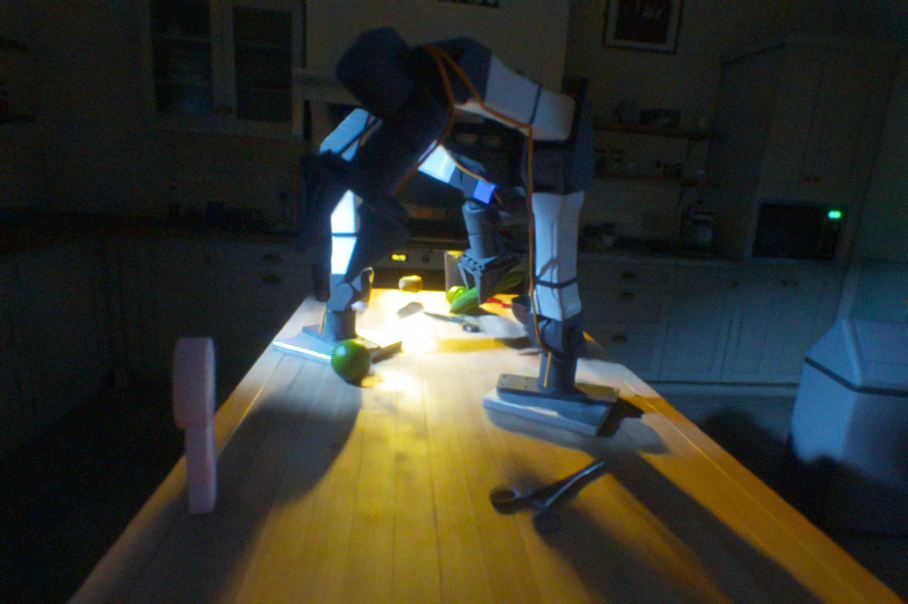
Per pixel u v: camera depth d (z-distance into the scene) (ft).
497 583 1.588
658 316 10.631
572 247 2.636
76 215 10.138
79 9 9.794
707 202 11.853
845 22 11.219
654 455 2.443
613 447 2.490
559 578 1.627
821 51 9.723
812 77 9.846
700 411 10.550
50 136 10.236
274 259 9.329
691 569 1.710
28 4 9.678
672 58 11.341
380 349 3.453
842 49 9.744
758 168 10.208
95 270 8.763
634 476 2.248
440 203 11.443
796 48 9.653
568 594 1.565
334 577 1.564
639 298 10.461
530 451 2.394
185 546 1.644
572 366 2.846
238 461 2.137
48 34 9.828
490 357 3.648
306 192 1.769
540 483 2.141
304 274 9.535
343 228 3.346
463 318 4.636
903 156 9.796
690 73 11.465
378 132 1.788
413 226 10.513
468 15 9.262
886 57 9.902
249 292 9.515
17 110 9.548
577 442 2.513
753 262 10.587
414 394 2.929
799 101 9.926
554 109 2.280
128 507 6.379
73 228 8.367
